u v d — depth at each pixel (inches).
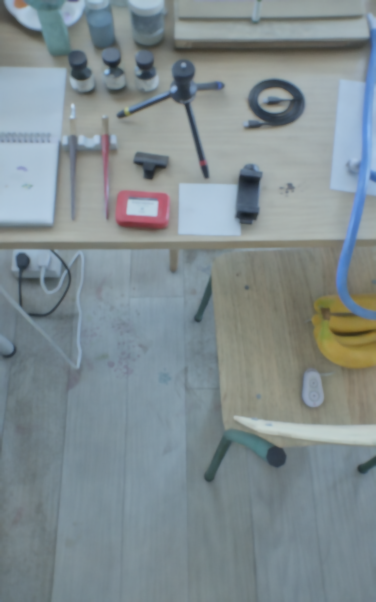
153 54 31.43
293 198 27.81
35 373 53.27
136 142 28.97
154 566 46.89
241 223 26.73
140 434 51.17
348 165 28.12
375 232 27.11
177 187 27.92
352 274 38.67
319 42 31.38
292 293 37.88
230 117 29.78
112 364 53.78
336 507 49.09
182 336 55.12
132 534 47.82
